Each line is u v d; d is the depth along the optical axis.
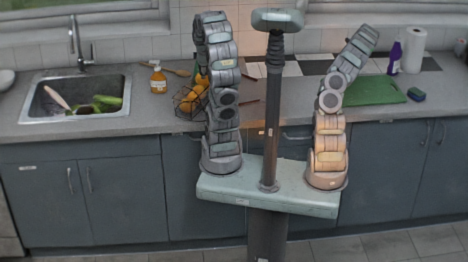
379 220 3.071
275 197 2.188
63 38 2.833
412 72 2.910
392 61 2.839
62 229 2.820
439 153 2.849
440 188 2.997
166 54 2.972
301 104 2.649
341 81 2.161
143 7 2.990
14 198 2.668
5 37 2.860
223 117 2.113
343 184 2.243
